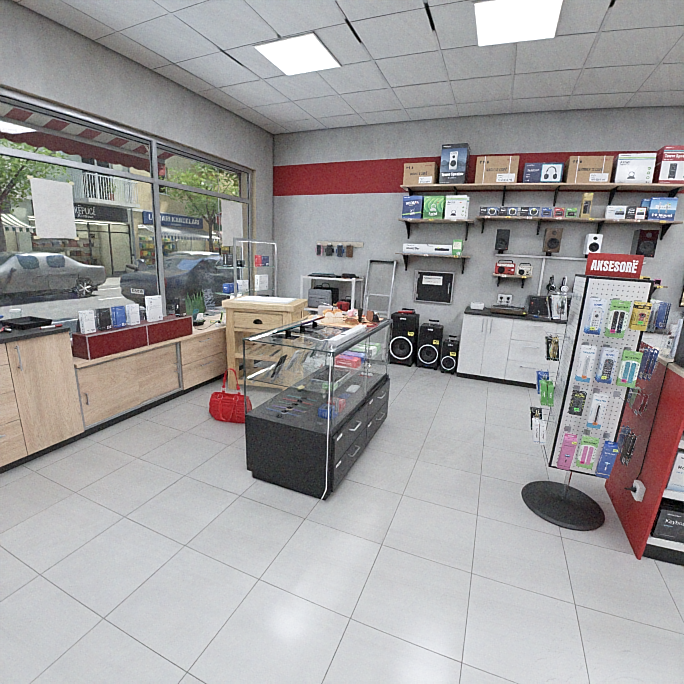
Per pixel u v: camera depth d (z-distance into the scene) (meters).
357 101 4.099
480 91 3.671
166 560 1.702
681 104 3.505
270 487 2.299
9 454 2.235
